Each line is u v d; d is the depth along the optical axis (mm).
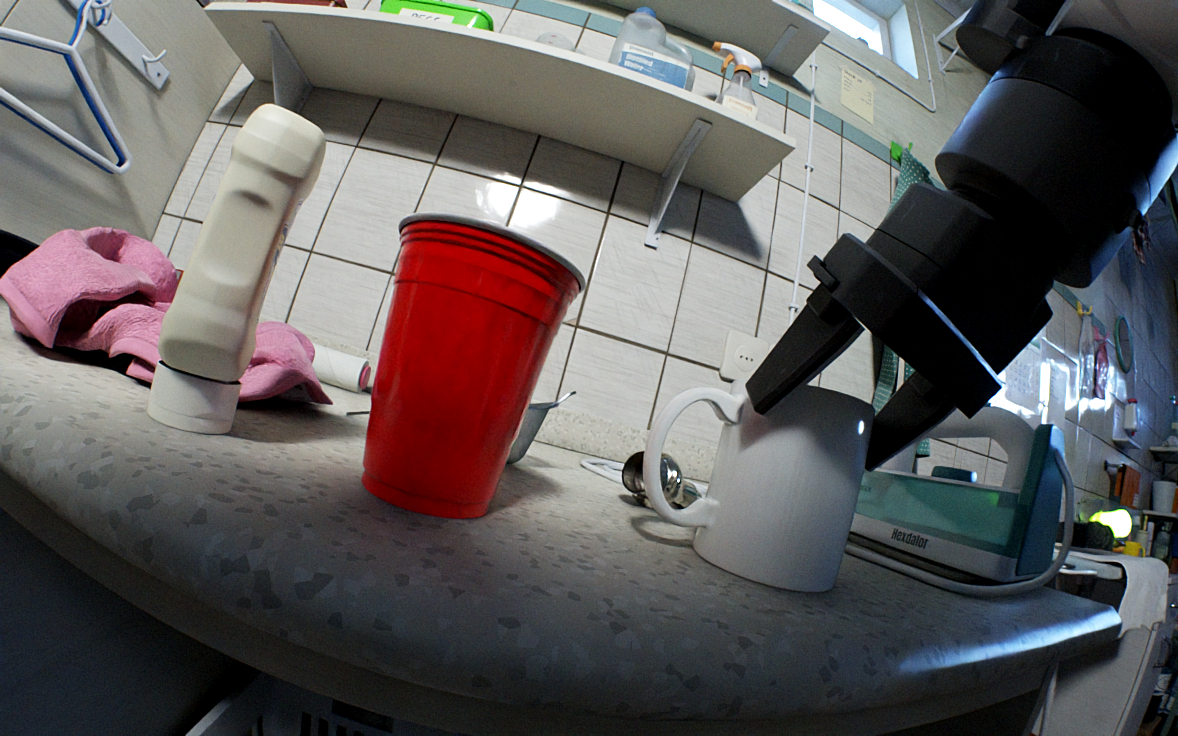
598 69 500
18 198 265
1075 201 89
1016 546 197
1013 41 99
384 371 160
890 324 134
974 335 137
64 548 98
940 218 126
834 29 857
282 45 502
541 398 650
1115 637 146
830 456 175
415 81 585
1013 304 127
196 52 481
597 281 681
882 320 135
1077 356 949
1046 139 91
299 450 178
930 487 770
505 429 173
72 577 169
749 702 99
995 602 175
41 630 132
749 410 200
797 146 781
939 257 124
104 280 151
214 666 356
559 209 682
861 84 844
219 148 586
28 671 111
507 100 603
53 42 213
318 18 450
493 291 157
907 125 863
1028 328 133
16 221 272
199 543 81
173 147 526
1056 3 86
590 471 444
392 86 604
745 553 178
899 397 199
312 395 273
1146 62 61
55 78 255
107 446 87
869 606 157
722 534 190
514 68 527
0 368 81
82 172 360
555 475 354
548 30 713
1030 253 110
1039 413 874
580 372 664
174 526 81
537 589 119
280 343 289
